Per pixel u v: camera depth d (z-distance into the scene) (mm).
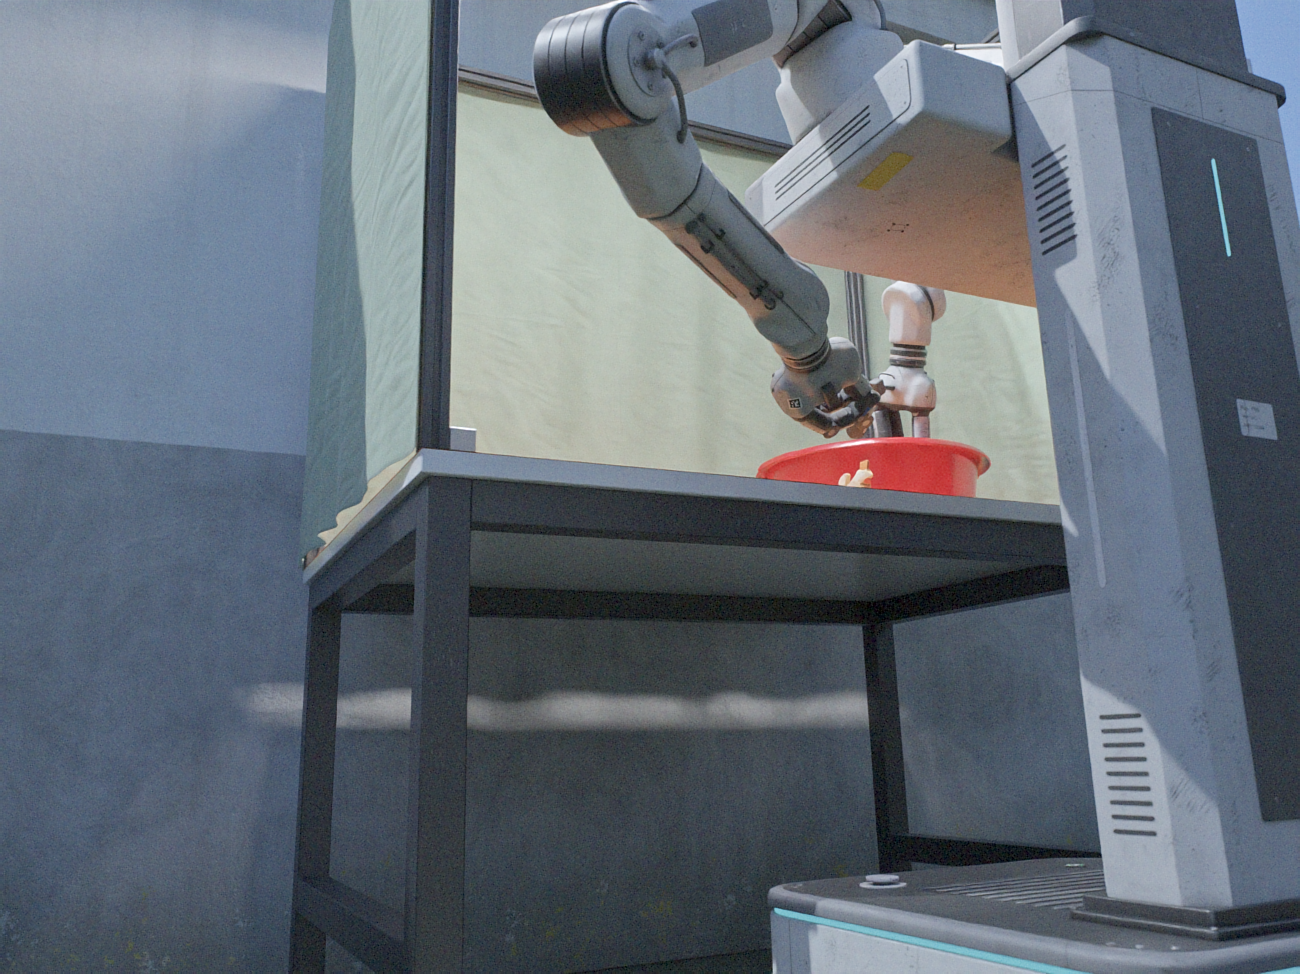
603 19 901
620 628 2312
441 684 1136
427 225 1248
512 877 2090
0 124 2005
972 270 1345
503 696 2166
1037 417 2049
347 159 1761
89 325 1990
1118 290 942
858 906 1013
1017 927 868
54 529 1887
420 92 1327
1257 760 857
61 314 1974
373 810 2008
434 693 1131
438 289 1237
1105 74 990
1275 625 905
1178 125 1012
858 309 2573
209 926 1849
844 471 1740
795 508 1380
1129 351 928
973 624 2739
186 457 2010
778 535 1359
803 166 1178
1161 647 867
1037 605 2849
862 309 2570
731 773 2346
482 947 2036
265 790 1936
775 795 2380
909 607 2238
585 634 2274
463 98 2291
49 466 1907
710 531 1319
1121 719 886
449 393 1206
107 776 1835
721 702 2376
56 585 1868
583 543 1599
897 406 1785
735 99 2803
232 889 1877
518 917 2078
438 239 1252
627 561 1763
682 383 2351
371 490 2004
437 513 1178
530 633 2222
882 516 1437
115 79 2117
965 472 1784
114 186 2068
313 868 1752
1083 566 935
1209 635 870
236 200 2166
